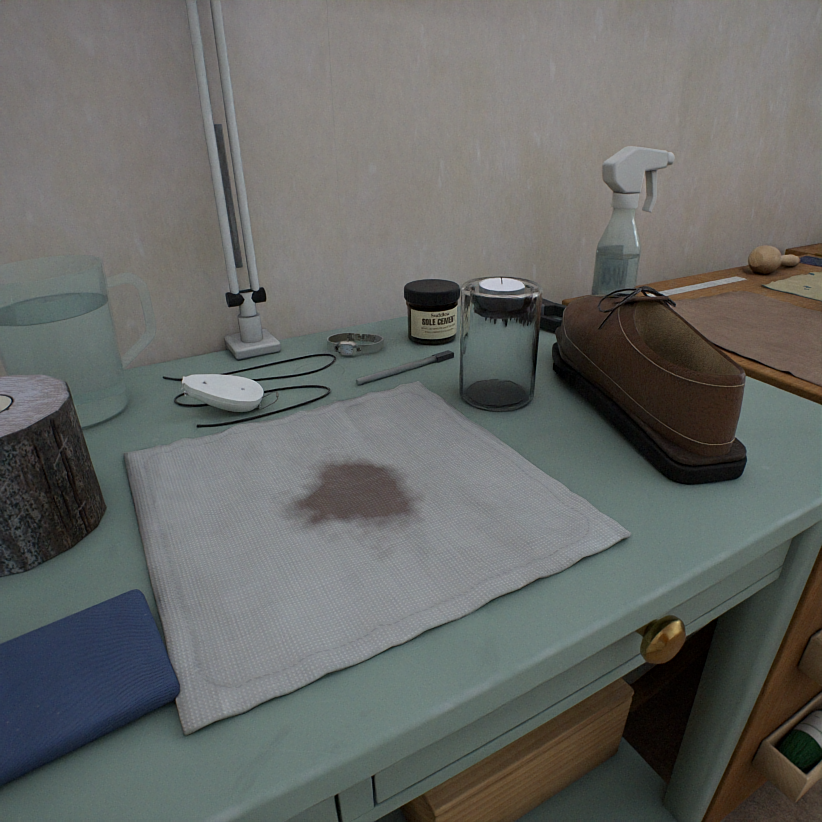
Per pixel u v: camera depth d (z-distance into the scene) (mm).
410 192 699
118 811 209
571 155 793
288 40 568
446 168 709
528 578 312
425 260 747
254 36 552
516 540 344
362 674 265
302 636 279
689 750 652
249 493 389
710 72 858
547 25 697
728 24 838
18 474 309
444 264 763
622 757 780
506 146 738
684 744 657
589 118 783
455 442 446
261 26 551
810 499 378
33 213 521
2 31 457
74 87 498
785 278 905
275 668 264
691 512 369
